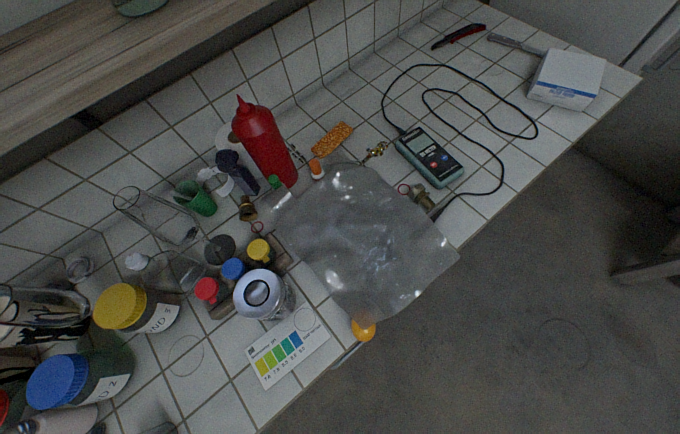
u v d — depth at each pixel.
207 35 0.332
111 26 0.330
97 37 0.323
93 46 0.317
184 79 0.516
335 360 0.475
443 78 0.720
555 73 0.623
